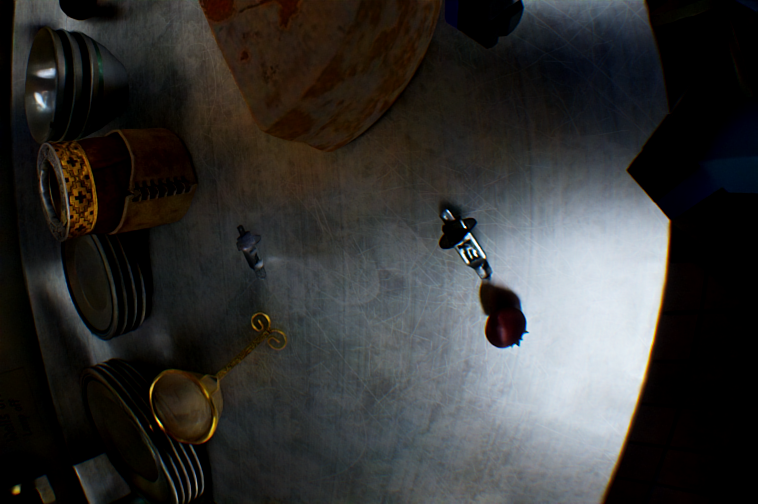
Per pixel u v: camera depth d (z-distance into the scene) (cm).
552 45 12.5
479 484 9.8
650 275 7.0
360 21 14.2
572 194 11.3
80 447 43.3
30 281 47.7
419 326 16.5
